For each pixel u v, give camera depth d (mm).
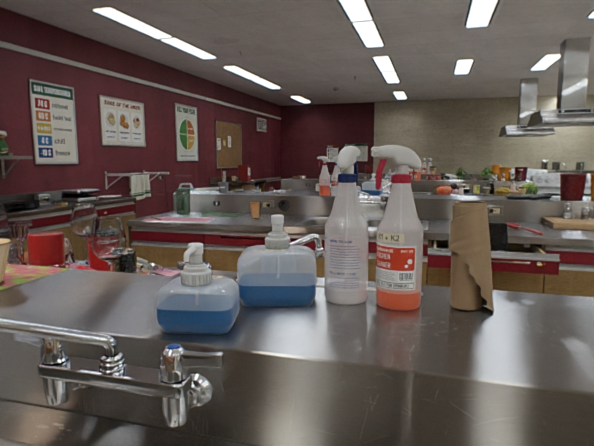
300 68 7225
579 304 1362
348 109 11686
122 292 976
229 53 6194
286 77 8003
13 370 814
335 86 9007
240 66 7058
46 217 4117
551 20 4757
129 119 6151
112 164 5874
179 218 3390
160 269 1738
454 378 596
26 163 4630
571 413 561
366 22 4833
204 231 3169
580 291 2539
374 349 680
